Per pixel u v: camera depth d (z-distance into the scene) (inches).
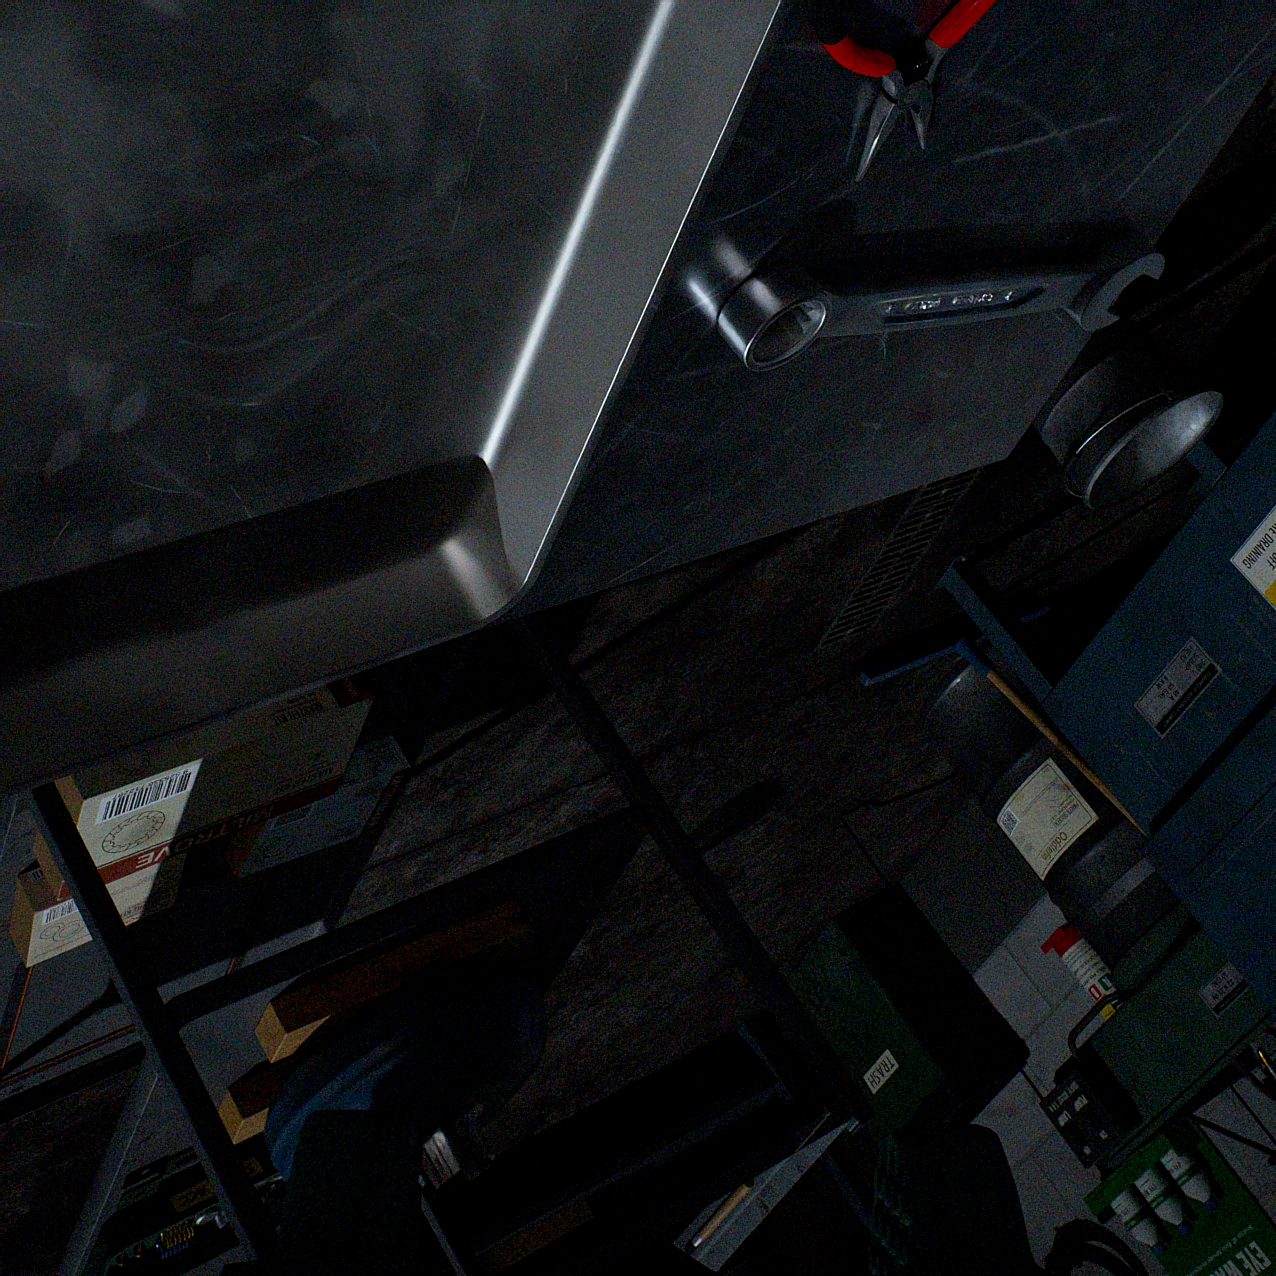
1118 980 158.51
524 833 137.52
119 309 20.01
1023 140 28.74
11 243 18.47
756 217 25.98
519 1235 192.79
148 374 21.02
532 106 21.49
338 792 93.86
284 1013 76.32
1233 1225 184.25
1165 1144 184.43
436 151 21.10
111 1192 81.79
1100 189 31.45
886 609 146.91
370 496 25.37
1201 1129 186.07
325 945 74.65
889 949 205.59
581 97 21.87
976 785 167.75
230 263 20.48
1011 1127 205.41
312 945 74.46
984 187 29.10
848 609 142.81
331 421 23.63
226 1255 97.61
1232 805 129.62
